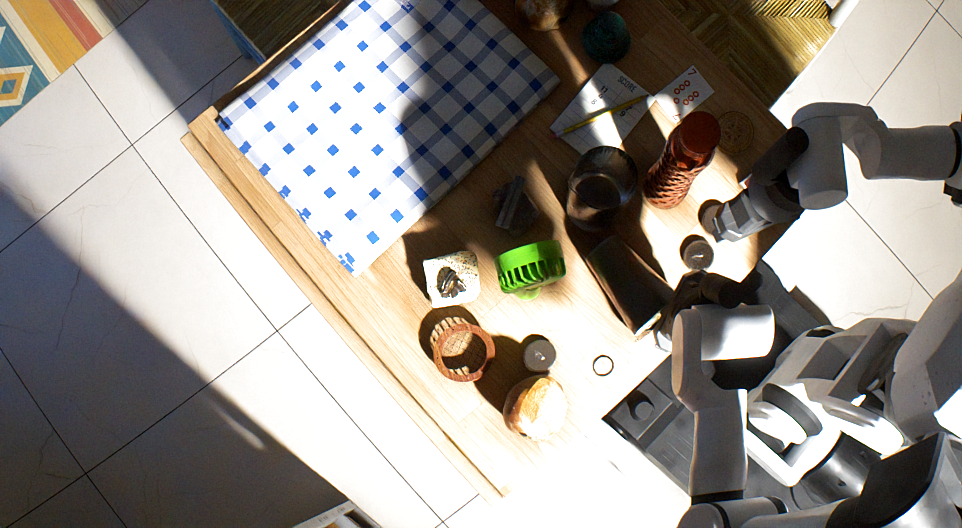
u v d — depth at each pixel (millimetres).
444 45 1579
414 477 1967
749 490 1654
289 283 2213
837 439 1519
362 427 2038
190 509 2011
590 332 1354
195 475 2046
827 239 2004
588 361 1336
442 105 1538
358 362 2106
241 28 1997
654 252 1386
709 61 1496
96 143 2448
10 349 2247
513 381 1345
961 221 1928
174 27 2549
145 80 2499
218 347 2174
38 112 2514
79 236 2348
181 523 1998
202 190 2347
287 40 1970
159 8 2581
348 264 1463
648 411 1715
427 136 1520
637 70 1514
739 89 1466
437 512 1921
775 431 1326
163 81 2489
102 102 2494
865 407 1008
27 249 2355
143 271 2283
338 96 1575
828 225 2017
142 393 2152
